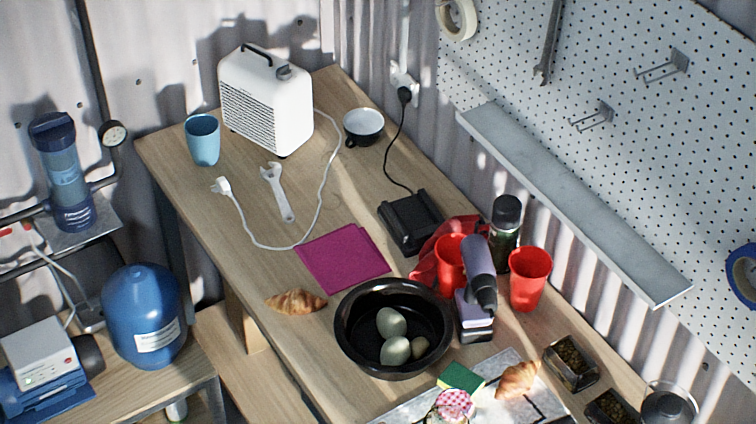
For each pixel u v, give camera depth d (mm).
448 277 2255
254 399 2973
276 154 2628
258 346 3071
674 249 1894
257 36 2705
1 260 2694
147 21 2475
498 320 2283
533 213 2340
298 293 2265
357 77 2834
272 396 2982
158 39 2544
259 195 2527
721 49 1601
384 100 2738
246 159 2613
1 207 2582
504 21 2077
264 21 2680
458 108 2370
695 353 2014
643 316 2129
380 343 2207
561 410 2122
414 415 2105
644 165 1875
